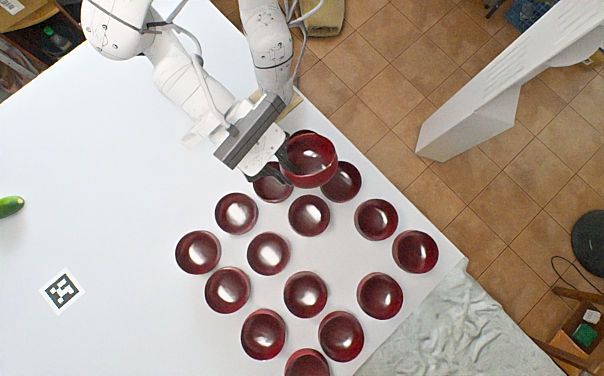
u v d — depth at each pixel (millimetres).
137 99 904
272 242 823
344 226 848
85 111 895
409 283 824
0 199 797
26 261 818
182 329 794
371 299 803
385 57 1878
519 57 987
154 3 961
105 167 866
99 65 921
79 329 790
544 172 1766
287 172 553
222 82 918
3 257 819
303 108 907
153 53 439
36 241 827
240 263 826
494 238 1694
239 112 469
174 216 845
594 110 1839
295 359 771
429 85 1850
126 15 353
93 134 883
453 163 1766
